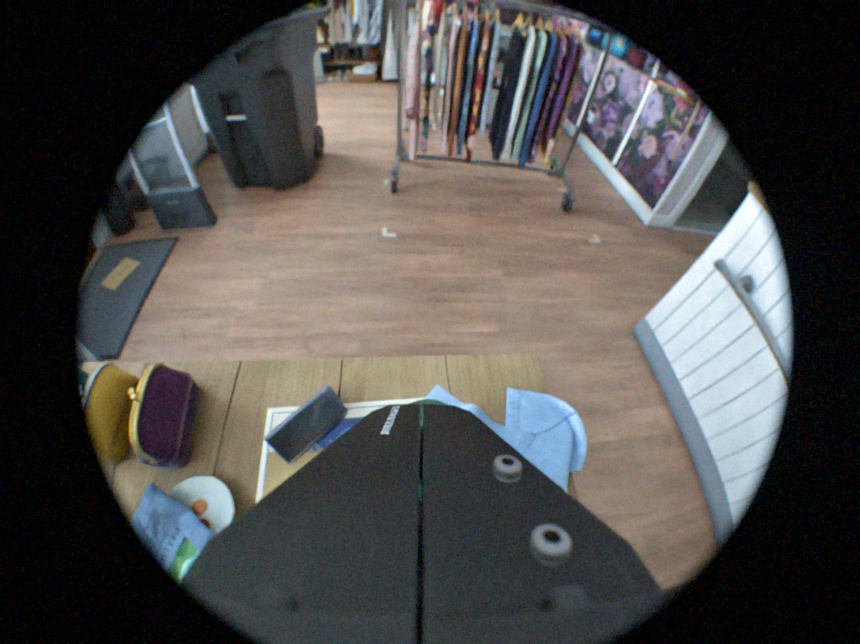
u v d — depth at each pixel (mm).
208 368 455
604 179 2635
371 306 1552
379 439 79
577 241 2025
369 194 2130
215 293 1517
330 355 1371
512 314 1601
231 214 1902
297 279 1615
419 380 476
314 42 1724
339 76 3703
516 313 1608
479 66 1565
